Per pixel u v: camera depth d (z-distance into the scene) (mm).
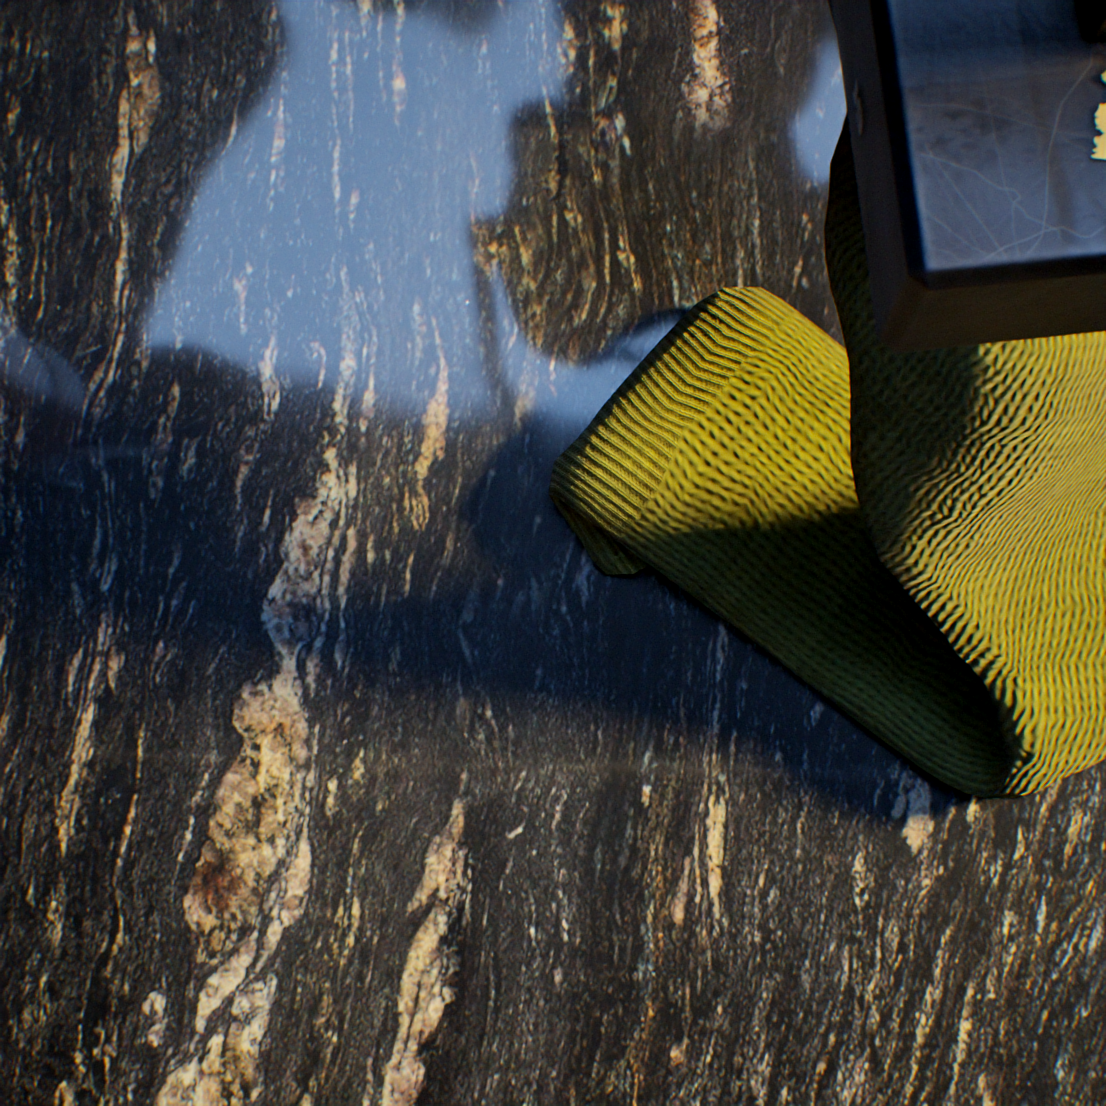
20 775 558
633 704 558
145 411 561
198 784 558
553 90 563
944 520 472
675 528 542
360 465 560
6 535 560
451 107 563
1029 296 224
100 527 560
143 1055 556
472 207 562
